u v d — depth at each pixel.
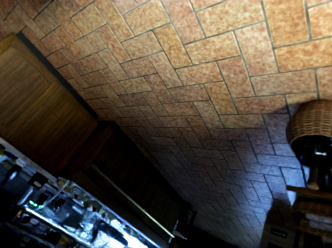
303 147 1.068
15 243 4.049
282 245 2.477
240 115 1.556
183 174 2.857
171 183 3.336
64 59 2.132
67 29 1.764
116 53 1.699
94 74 2.076
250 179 2.143
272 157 1.732
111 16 1.444
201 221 4.140
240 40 1.145
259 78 1.259
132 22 1.398
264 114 1.442
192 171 2.651
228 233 3.886
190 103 1.723
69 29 1.752
